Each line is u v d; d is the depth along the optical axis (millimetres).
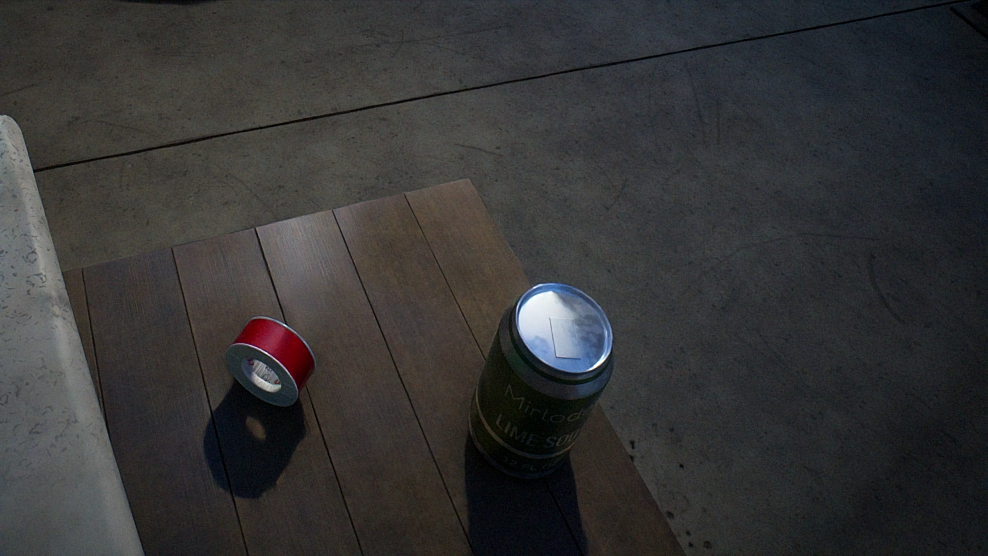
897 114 2170
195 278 630
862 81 2252
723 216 1831
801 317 1664
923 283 1768
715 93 2132
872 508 1395
